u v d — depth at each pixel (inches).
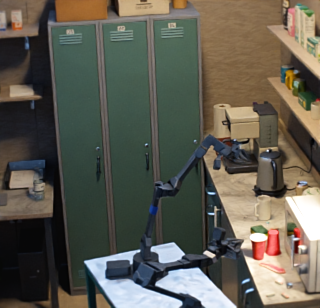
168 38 197.61
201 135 206.57
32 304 214.62
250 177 193.70
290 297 142.46
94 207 210.05
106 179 207.88
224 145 152.05
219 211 192.36
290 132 214.56
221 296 148.94
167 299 148.72
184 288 152.19
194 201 212.28
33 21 210.64
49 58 214.28
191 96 202.97
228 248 138.76
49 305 213.94
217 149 151.84
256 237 156.44
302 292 143.84
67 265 234.32
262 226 166.28
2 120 218.46
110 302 150.31
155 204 153.58
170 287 152.73
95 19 195.36
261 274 150.58
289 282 147.35
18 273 230.66
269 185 182.35
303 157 200.61
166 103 202.92
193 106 203.87
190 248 216.60
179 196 211.40
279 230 167.13
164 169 208.56
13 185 212.66
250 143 214.98
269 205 170.73
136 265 156.12
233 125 191.80
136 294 150.78
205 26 215.67
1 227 228.52
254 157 200.59
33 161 222.58
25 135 220.48
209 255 137.59
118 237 213.47
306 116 173.28
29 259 211.43
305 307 141.98
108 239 213.38
